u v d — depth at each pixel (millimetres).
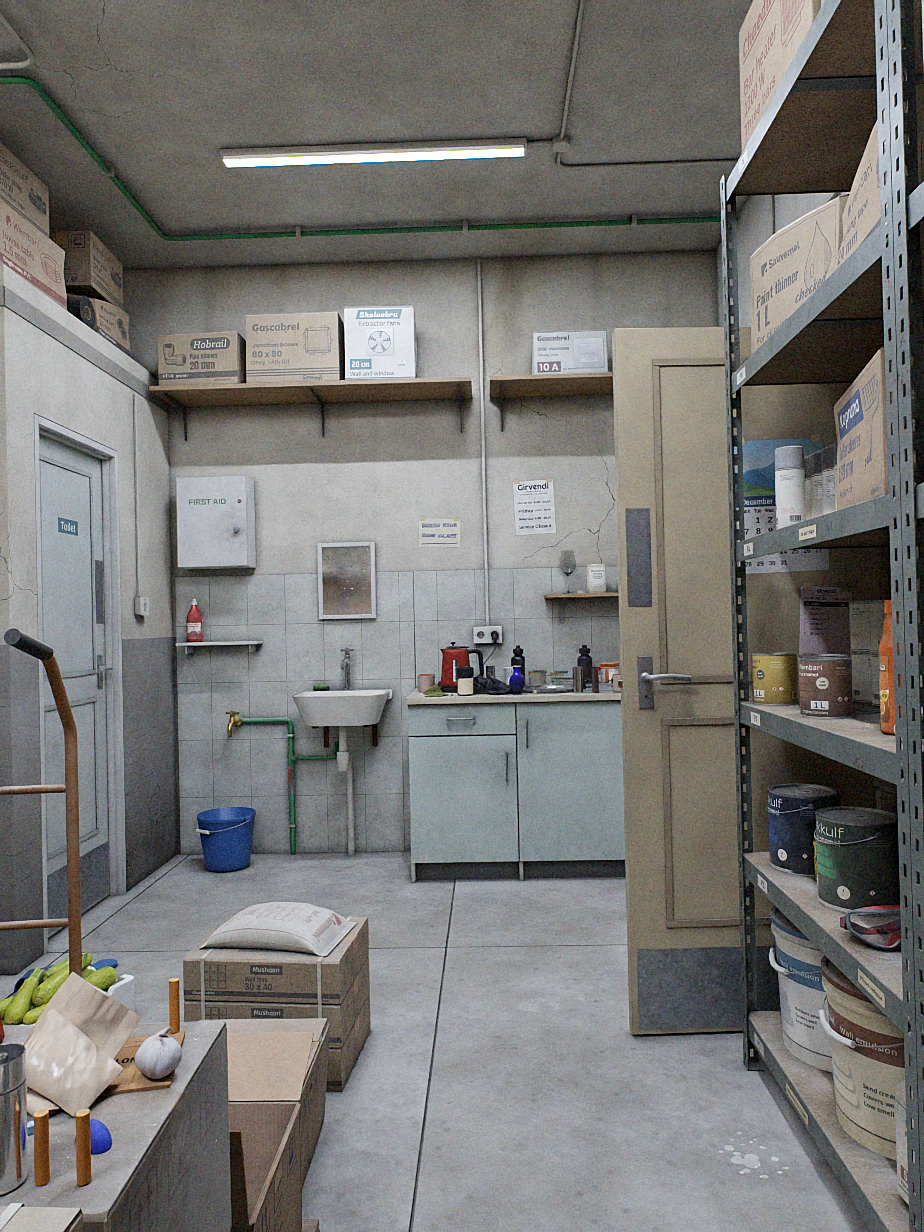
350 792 4281
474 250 4284
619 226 4059
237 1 2542
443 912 3412
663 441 2375
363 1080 2169
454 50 2783
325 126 3189
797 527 1747
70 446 3461
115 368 3767
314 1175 1798
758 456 2382
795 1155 1827
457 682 3833
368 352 4052
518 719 3786
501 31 2698
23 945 2932
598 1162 1819
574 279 4359
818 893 1818
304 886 3795
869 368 1484
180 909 3524
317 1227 1473
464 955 2966
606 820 3772
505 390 4220
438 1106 2044
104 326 3769
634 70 2906
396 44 2747
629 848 2360
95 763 3613
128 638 3847
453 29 2684
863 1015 1617
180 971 2886
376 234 4083
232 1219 1164
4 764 2893
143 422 4075
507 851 3782
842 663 1799
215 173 3501
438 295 4376
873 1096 1611
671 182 3660
